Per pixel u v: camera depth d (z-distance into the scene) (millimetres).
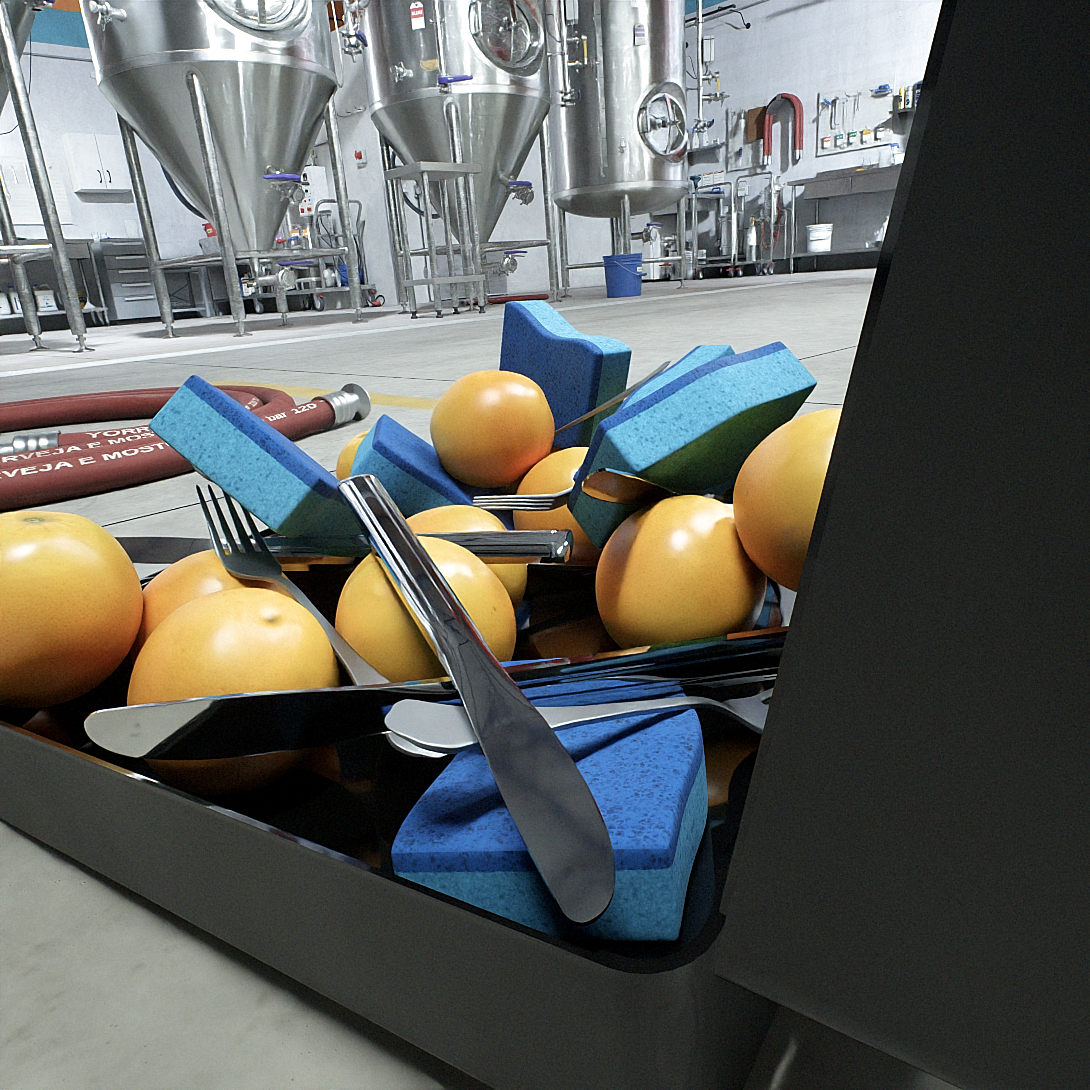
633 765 201
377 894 147
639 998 118
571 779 165
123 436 848
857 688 83
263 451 292
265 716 201
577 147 5507
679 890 180
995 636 75
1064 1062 86
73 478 731
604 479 266
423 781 257
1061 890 80
